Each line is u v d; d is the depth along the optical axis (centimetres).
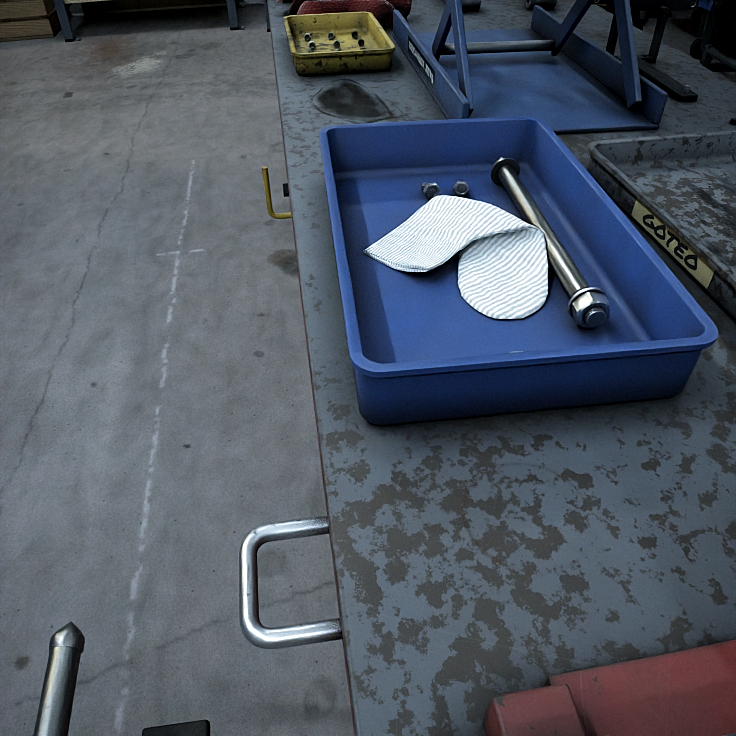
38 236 156.7
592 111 69.4
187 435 107.2
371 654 26.0
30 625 82.2
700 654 25.0
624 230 42.1
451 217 48.6
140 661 78.9
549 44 81.9
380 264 47.1
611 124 66.6
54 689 20.2
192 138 201.0
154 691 76.1
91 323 130.2
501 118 56.3
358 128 55.0
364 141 55.9
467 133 56.5
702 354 39.9
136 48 278.5
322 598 85.3
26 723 73.1
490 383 33.7
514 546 29.8
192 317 131.4
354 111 70.8
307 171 59.5
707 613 27.1
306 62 78.7
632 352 32.8
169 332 127.8
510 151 58.3
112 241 154.3
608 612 27.3
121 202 169.3
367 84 77.7
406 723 24.0
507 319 42.1
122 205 168.1
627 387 35.3
